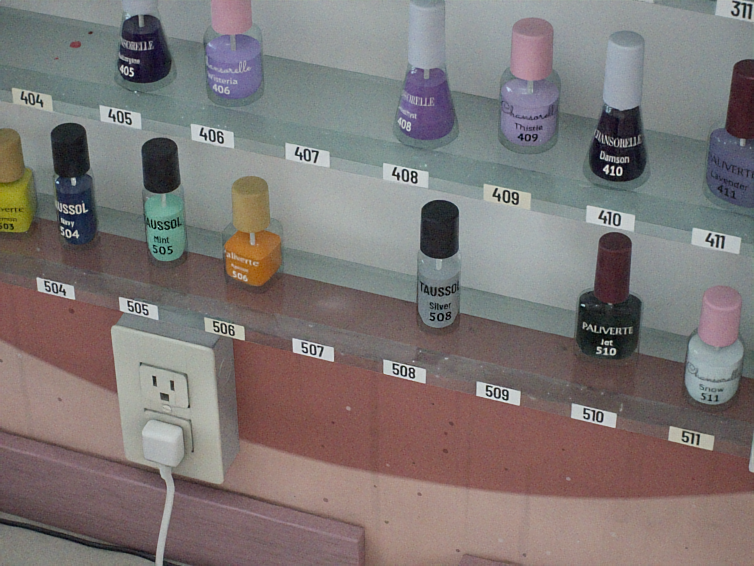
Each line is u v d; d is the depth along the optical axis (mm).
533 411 1264
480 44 1098
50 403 1423
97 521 1444
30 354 1400
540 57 1041
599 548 1315
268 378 1330
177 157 1180
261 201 1167
